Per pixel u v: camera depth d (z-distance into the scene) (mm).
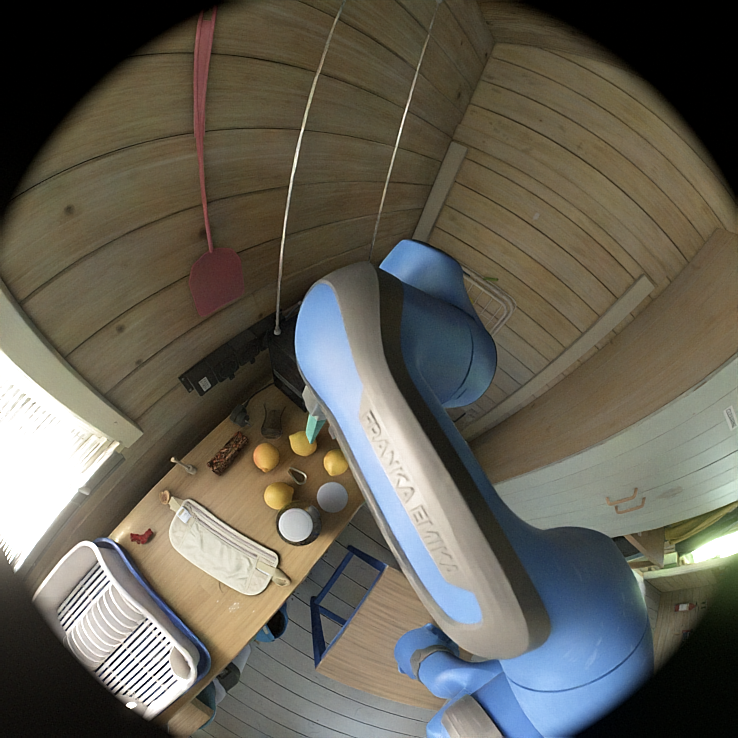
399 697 324
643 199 361
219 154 213
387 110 354
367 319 112
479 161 655
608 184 423
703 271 272
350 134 356
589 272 670
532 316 946
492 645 55
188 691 147
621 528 641
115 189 129
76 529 240
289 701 528
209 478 460
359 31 145
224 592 331
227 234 333
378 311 113
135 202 164
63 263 118
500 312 1037
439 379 157
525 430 1091
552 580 60
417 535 86
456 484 79
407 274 209
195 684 160
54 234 89
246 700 461
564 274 745
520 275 871
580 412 744
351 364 114
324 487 433
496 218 778
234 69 117
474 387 185
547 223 667
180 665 170
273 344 474
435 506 79
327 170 398
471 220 844
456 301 188
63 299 139
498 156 586
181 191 210
